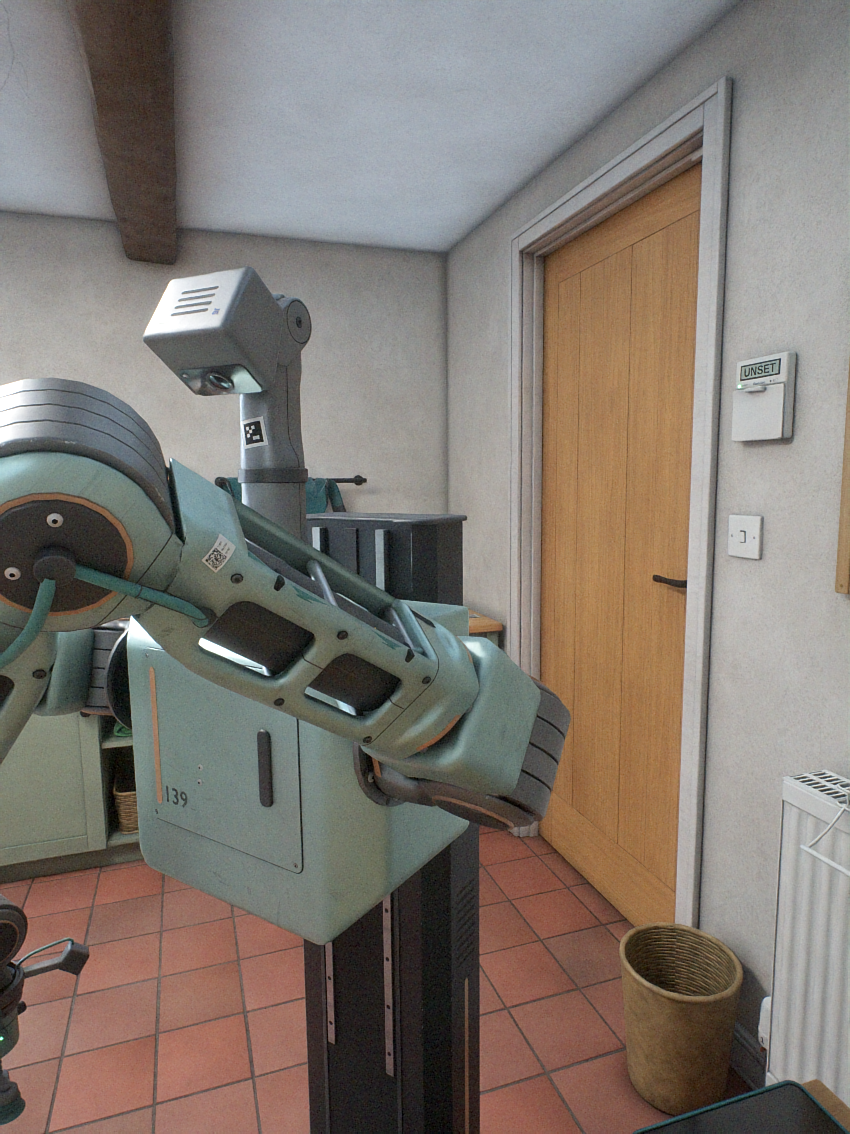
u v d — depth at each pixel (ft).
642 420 6.097
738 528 4.763
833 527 4.102
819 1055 3.859
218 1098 4.846
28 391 1.044
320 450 9.341
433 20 4.692
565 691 7.582
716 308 4.801
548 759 1.703
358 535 2.556
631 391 6.223
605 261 6.482
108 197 7.547
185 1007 5.689
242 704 2.016
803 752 4.387
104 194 7.467
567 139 6.369
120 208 6.750
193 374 1.994
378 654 1.324
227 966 6.164
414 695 1.420
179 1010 5.657
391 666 1.353
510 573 8.054
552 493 7.626
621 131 5.795
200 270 8.621
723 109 4.642
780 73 4.287
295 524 2.186
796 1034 3.990
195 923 6.769
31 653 1.091
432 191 7.489
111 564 0.998
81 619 1.046
